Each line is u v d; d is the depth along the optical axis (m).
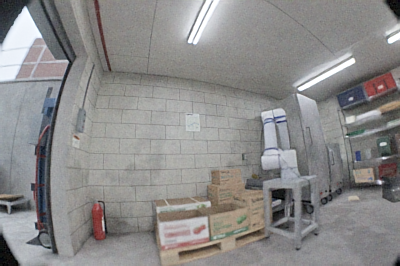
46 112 1.307
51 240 0.738
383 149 1.626
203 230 1.105
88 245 1.018
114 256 0.939
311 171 1.685
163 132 1.965
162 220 1.260
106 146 1.627
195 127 2.165
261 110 2.803
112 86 1.792
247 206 1.353
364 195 1.648
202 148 2.140
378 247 0.537
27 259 0.485
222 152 2.255
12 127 1.573
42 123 1.177
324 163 1.883
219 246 1.151
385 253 0.447
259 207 1.360
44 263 0.545
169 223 1.019
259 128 2.672
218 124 2.333
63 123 0.994
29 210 1.430
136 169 1.725
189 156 2.039
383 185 1.286
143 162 1.779
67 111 1.025
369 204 1.274
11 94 1.601
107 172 1.570
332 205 1.717
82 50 1.078
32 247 0.648
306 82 2.356
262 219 1.345
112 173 1.593
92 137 1.571
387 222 0.740
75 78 1.096
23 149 1.652
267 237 1.255
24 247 0.591
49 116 1.362
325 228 1.140
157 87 2.061
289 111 2.048
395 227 0.612
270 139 1.502
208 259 1.007
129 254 1.015
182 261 0.957
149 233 1.537
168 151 1.939
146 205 1.673
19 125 1.661
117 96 1.799
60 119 0.985
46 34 0.743
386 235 0.598
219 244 1.154
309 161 1.721
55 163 0.905
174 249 0.967
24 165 1.615
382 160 1.814
